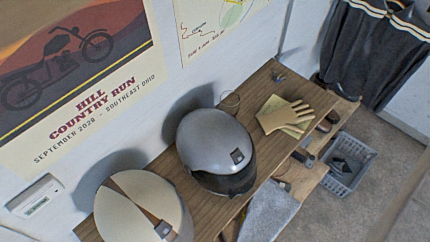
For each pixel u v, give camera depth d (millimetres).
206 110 1074
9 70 585
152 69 893
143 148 1127
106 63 752
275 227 1610
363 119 3028
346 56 1825
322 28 1865
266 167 1216
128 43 766
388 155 2821
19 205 781
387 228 275
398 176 2714
